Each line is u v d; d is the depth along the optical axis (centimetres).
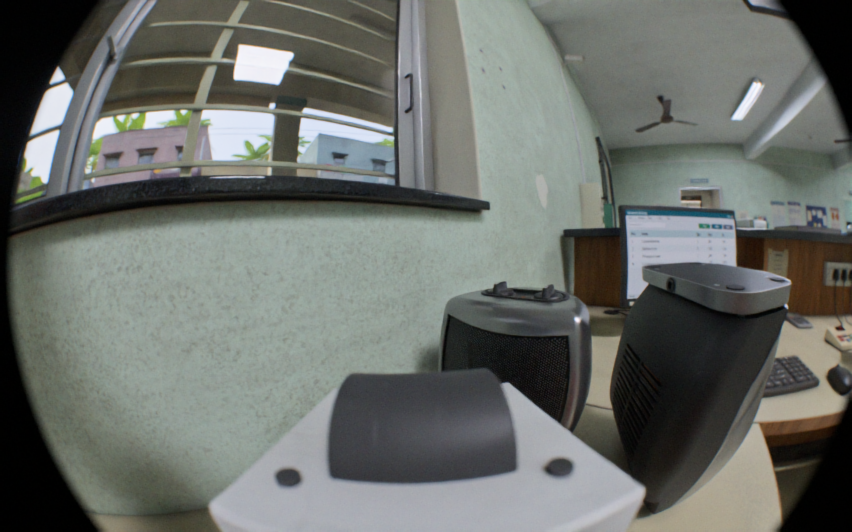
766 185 151.8
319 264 24.0
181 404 11.9
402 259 32.2
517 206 56.5
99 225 6.3
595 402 32.3
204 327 15.1
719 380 7.1
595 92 225.7
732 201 228.5
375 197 26.7
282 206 20.8
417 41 47.3
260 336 19.2
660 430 10.1
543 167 71.8
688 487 6.9
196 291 14.7
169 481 7.3
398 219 31.5
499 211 50.1
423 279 35.0
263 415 18.4
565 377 17.8
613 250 81.1
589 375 18.1
